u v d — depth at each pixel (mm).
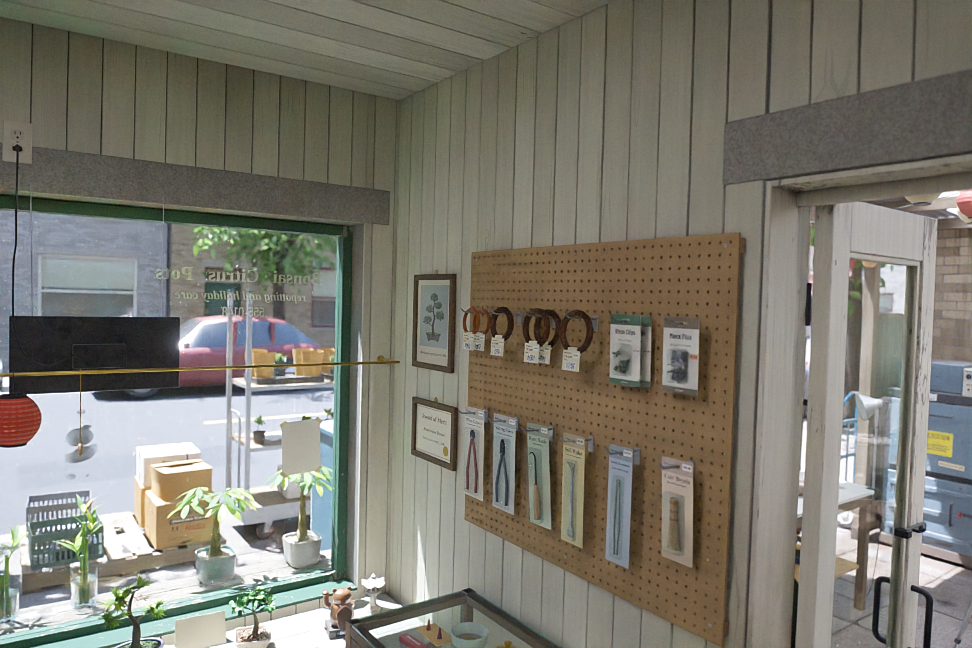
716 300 1393
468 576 2181
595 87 1719
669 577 1487
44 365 1881
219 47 2054
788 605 1421
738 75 1383
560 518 1780
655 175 1559
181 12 1796
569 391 1755
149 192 2081
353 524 2584
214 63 2178
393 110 2558
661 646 1534
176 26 1892
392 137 2560
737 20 1384
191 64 2139
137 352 2051
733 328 1360
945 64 1071
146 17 1832
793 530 1419
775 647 1400
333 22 1844
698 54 1462
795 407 1403
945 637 3789
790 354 1383
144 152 2073
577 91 1775
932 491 4983
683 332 1399
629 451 1511
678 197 1504
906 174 1158
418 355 2424
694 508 1435
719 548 1383
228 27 1893
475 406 2103
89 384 1979
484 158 2115
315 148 2389
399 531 2557
